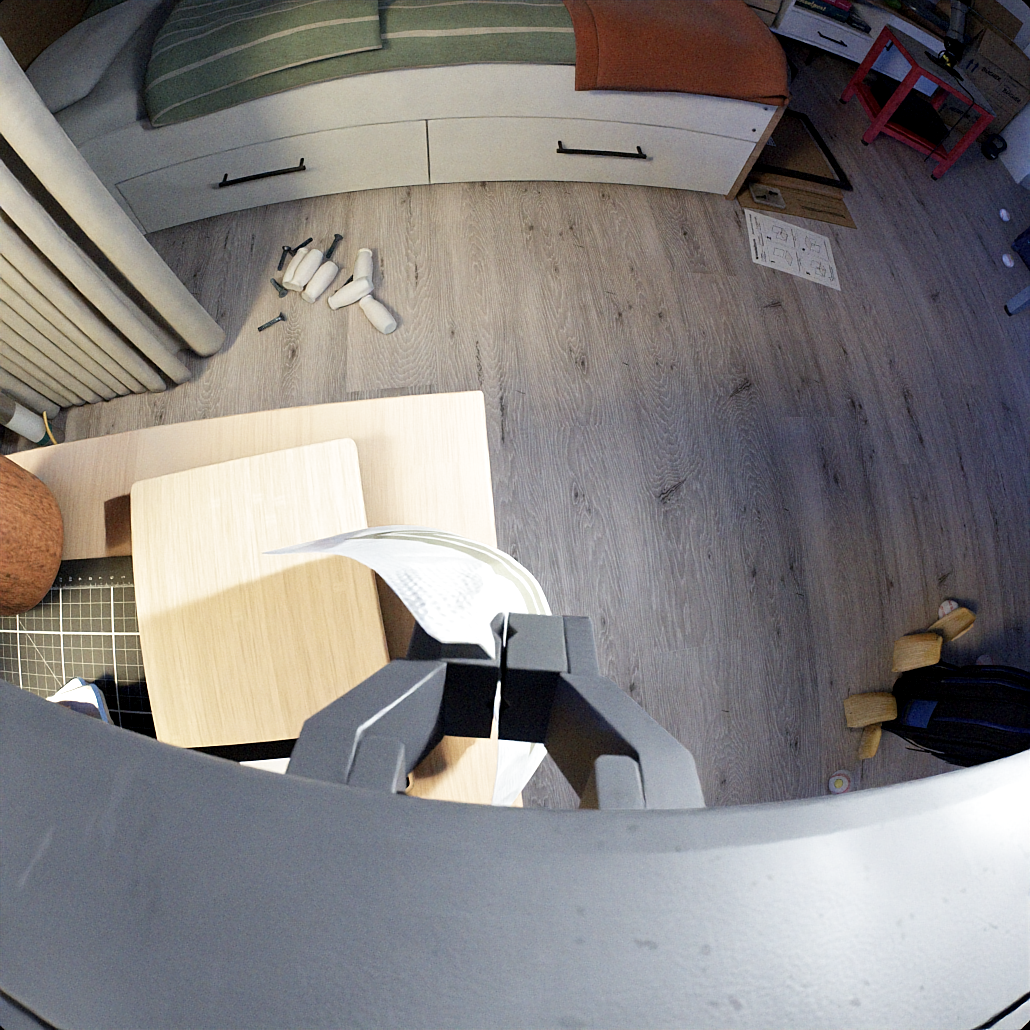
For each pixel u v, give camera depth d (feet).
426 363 3.751
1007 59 3.556
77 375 2.920
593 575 3.530
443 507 1.052
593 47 2.651
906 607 3.664
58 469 0.994
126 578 0.956
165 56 2.155
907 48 3.457
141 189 3.250
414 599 0.290
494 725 0.974
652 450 3.743
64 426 3.437
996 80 4.168
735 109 3.241
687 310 4.024
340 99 2.985
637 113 3.369
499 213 4.092
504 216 4.088
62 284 2.086
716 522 3.672
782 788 3.305
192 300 2.989
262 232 3.915
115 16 2.281
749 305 4.099
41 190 1.641
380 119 3.251
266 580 0.930
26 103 1.069
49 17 2.104
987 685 2.534
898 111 4.347
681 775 0.210
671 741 0.228
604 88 2.977
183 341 3.365
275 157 3.396
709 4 2.732
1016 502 4.014
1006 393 4.305
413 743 0.264
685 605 3.534
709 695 3.418
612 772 0.210
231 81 2.432
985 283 4.677
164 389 3.418
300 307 3.781
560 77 3.019
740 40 2.609
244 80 2.452
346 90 2.914
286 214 3.968
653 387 3.848
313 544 0.716
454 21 2.493
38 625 0.909
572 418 3.745
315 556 0.950
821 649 3.540
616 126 3.514
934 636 3.230
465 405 1.099
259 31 2.230
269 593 0.926
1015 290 4.778
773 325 4.080
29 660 0.888
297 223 3.952
